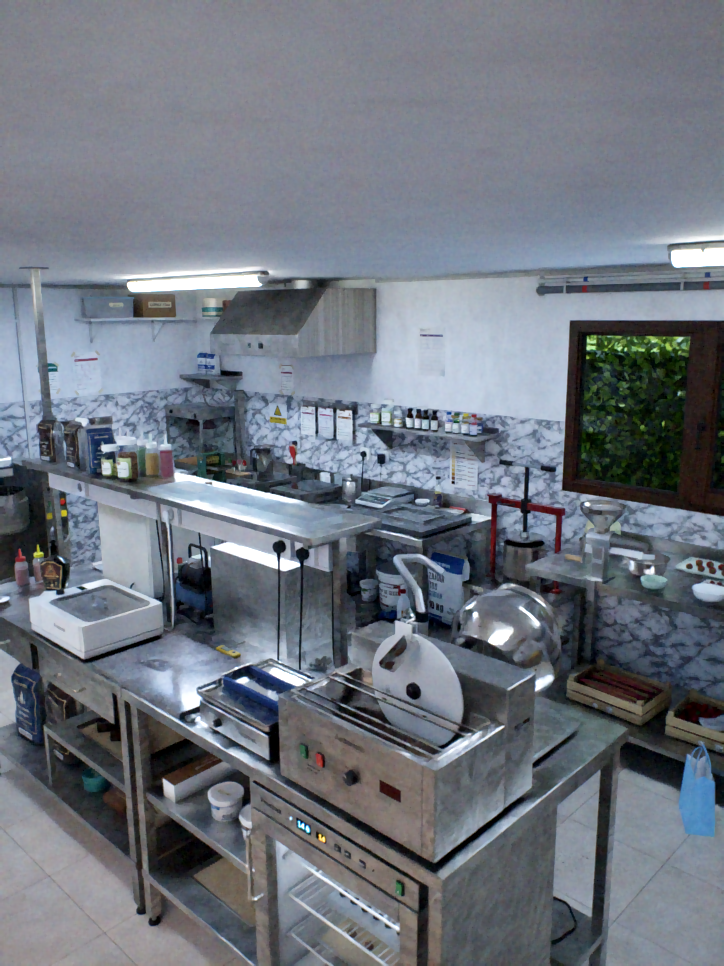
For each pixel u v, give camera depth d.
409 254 2.971
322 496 5.210
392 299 5.125
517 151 1.058
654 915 2.864
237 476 5.913
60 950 2.732
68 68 0.682
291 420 5.985
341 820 1.960
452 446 4.964
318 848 2.059
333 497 5.285
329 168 1.170
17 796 3.607
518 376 4.572
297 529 2.415
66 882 3.058
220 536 2.841
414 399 5.131
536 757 2.182
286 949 2.363
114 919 2.869
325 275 4.632
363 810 1.919
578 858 3.165
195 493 2.909
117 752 3.033
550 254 3.043
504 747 1.931
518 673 1.989
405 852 1.838
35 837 3.323
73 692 2.849
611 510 3.526
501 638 2.216
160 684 2.633
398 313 5.109
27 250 2.618
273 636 2.898
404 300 5.058
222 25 0.583
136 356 6.255
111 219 1.778
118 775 2.888
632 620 4.322
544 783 2.101
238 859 2.379
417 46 0.634
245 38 0.611
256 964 2.387
